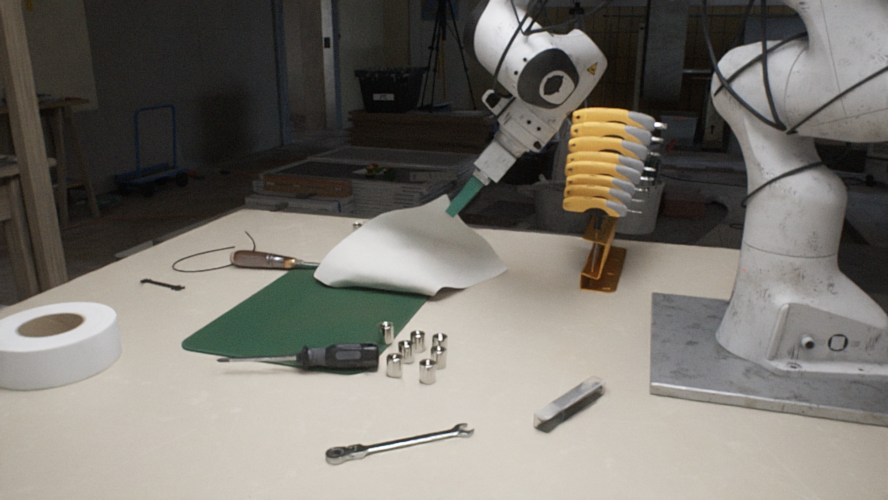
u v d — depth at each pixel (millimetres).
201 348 903
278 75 7019
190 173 5654
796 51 761
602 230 1154
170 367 858
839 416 731
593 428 723
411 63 9557
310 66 8239
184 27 5627
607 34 7995
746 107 796
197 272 1209
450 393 796
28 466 656
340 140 7592
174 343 926
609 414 750
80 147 4165
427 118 5372
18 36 1635
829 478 637
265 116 6900
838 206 777
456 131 5325
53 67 4473
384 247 1160
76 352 812
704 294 1101
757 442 695
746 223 843
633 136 1205
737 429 719
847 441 695
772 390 768
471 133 5282
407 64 9516
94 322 865
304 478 641
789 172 781
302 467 658
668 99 7209
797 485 627
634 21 7857
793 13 7303
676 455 675
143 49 5214
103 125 4880
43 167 1741
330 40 8036
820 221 776
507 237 1418
